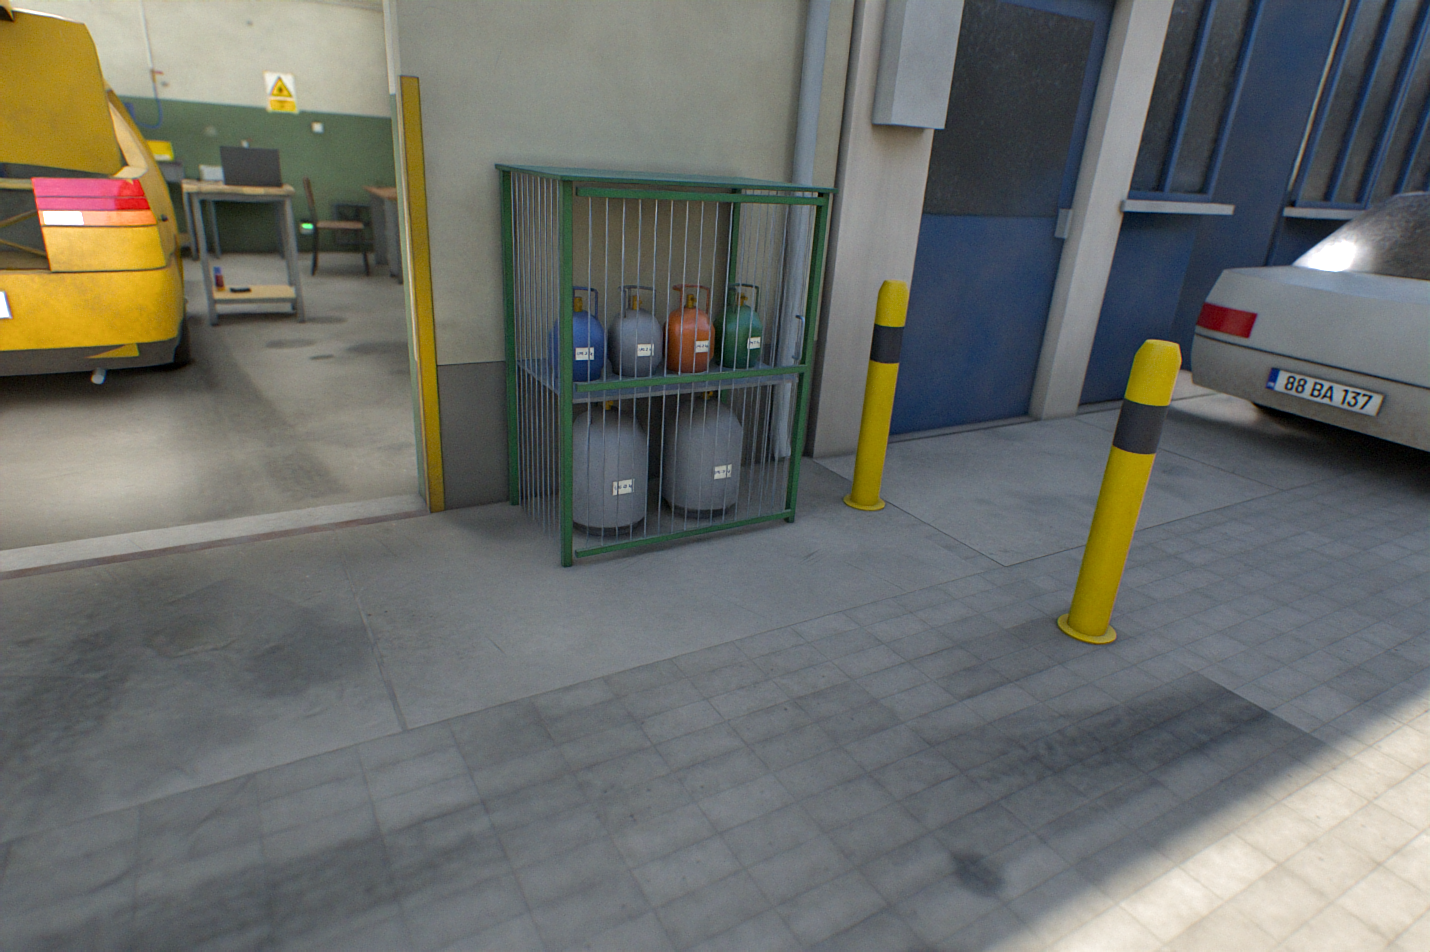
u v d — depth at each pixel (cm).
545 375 278.0
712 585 266.7
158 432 361.3
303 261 828.1
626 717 202.6
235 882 152.0
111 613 229.7
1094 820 180.9
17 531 270.0
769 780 185.5
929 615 258.5
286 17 810.5
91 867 153.1
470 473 306.2
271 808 168.7
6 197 511.7
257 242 862.3
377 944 142.3
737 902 154.9
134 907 146.0
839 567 284.5
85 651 213.0
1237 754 205.4
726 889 157.4
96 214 352.6
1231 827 181.9
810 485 354.1
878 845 170.1
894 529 317.2
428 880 154.9
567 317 241.8
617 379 279.4
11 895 146.8
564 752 189.6
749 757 192.1
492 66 262.9
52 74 374.8
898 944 148.9
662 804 176.6
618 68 283.1
